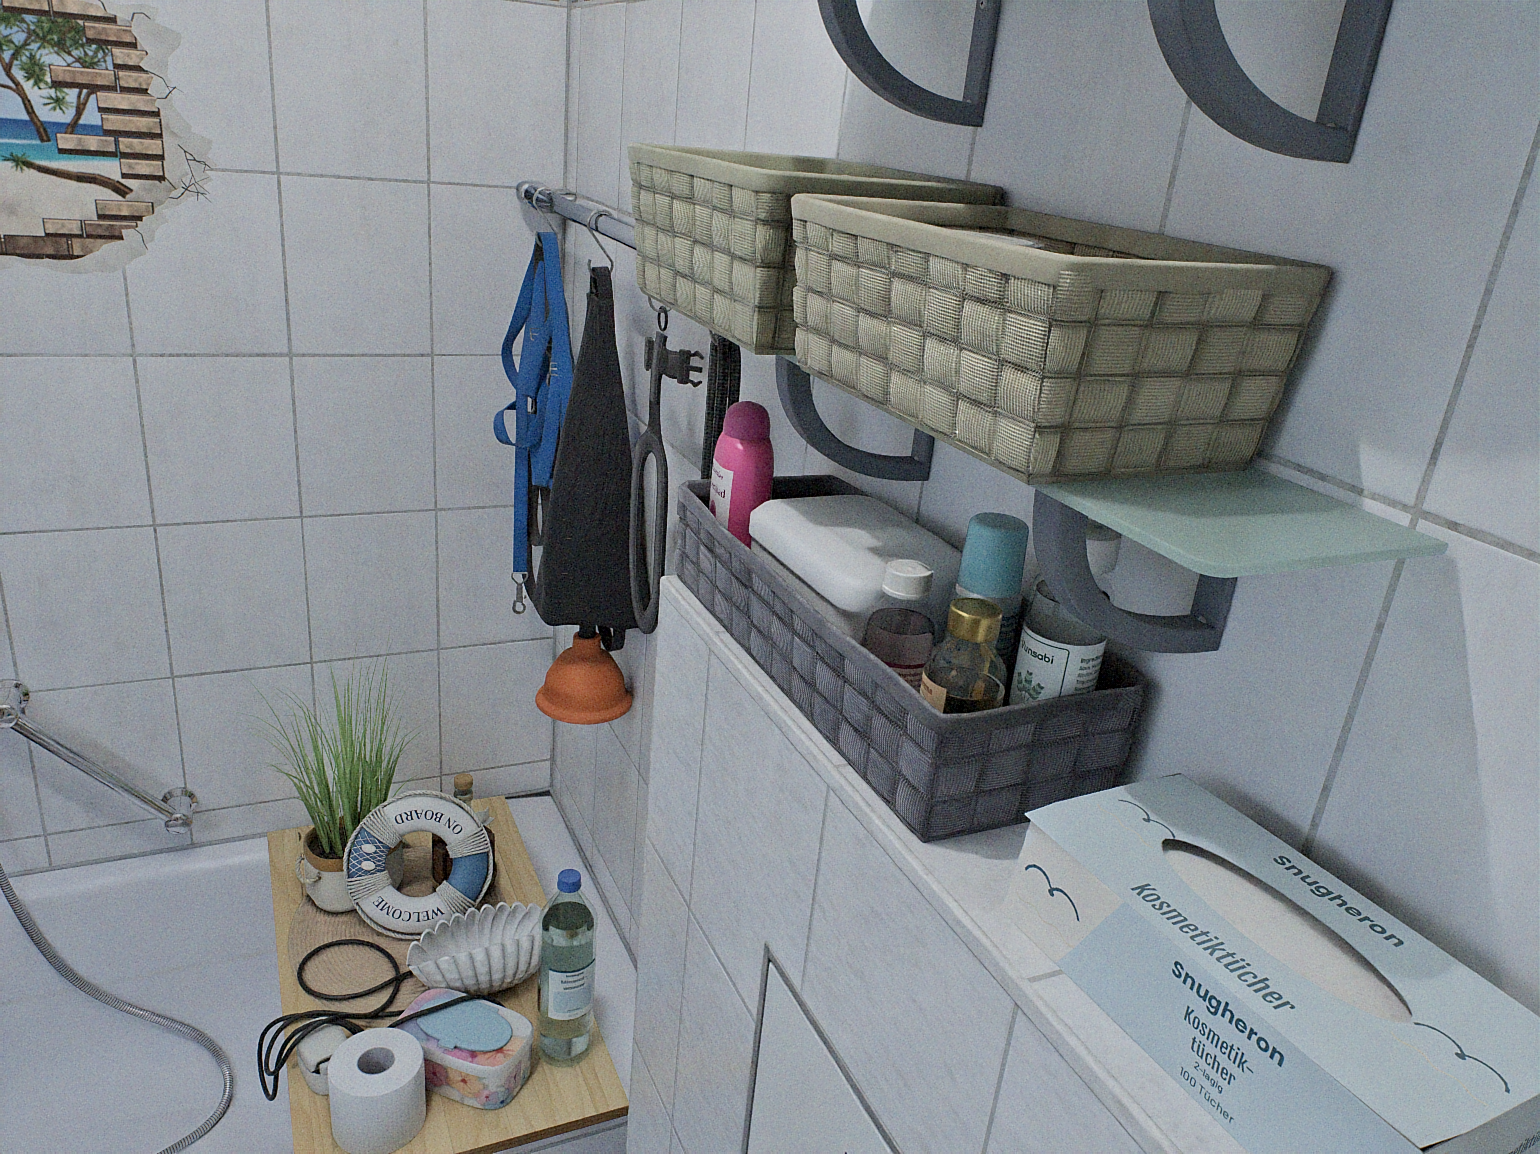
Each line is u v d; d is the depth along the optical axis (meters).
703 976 0.977
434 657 1.964
